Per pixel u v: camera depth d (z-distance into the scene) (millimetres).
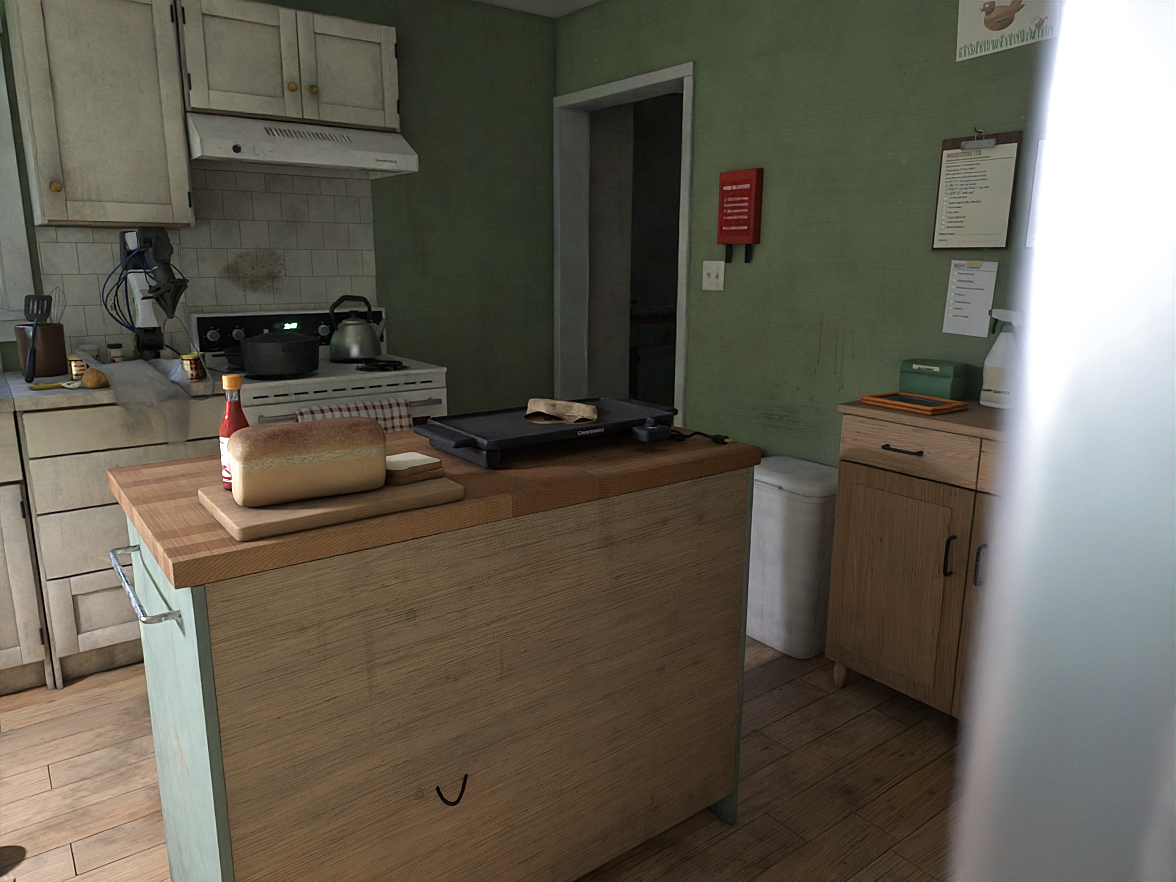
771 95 2890
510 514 1379
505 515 1373
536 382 4114
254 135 2741
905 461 2217
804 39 2753
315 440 1234
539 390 4133
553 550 1450
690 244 3301
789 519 2637
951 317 2461
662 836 1885
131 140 2614
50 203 2509
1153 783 108
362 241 3447
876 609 2348
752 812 1969
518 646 1440
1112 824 113
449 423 1710
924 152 2466
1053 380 112
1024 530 118
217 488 1327
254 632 1150
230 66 2748
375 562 1244
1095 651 112
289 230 3261
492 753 1447
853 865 1799
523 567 1416
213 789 1153
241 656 1145
